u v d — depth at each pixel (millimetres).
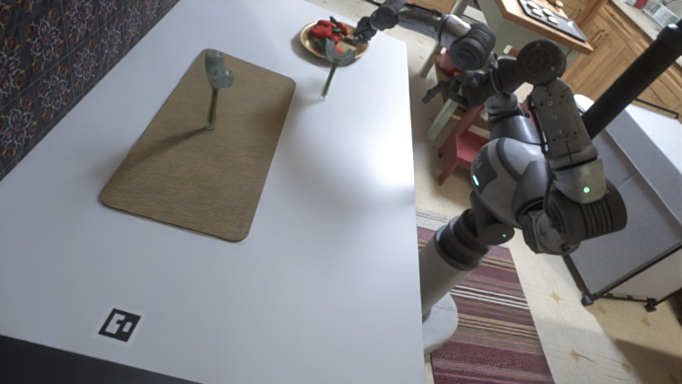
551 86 549
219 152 820
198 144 814
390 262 801
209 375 552
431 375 1540
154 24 1023
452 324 1408
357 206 870
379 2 3787
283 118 966
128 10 860
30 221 599
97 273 586
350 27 1399
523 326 1865
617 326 2112
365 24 1061
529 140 933
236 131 878
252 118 925
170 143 789
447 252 1125
